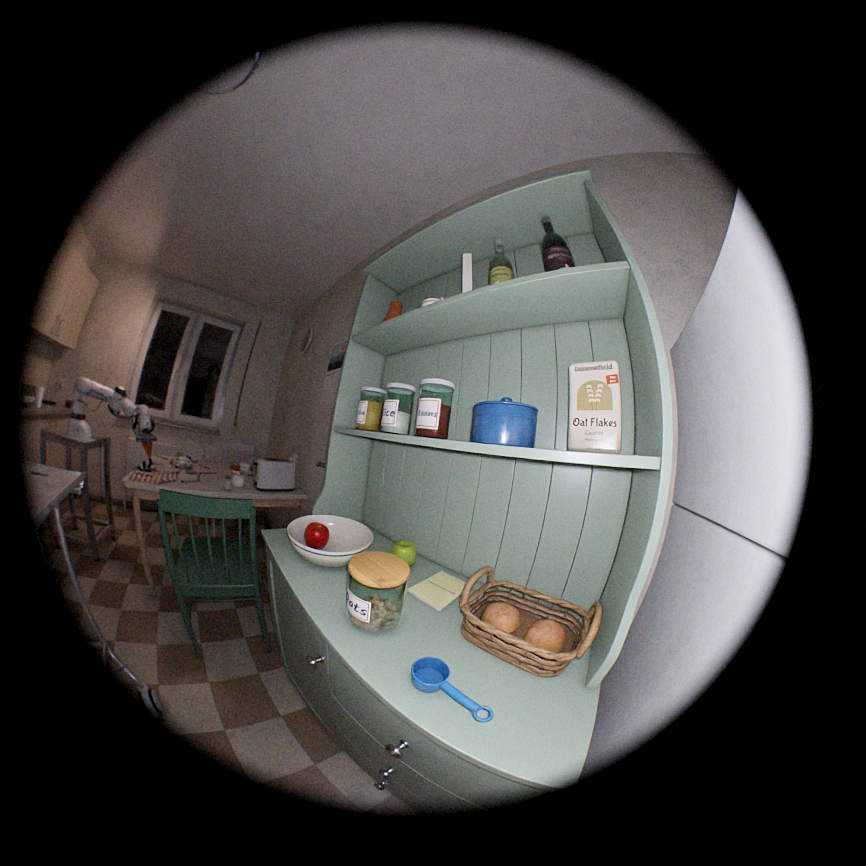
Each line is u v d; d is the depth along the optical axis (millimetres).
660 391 194
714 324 107
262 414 2216
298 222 1003
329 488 733
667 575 169
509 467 508
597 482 364
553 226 432
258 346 2120
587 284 307
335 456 752
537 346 503
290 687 418
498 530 492
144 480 579
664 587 161
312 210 921
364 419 717
